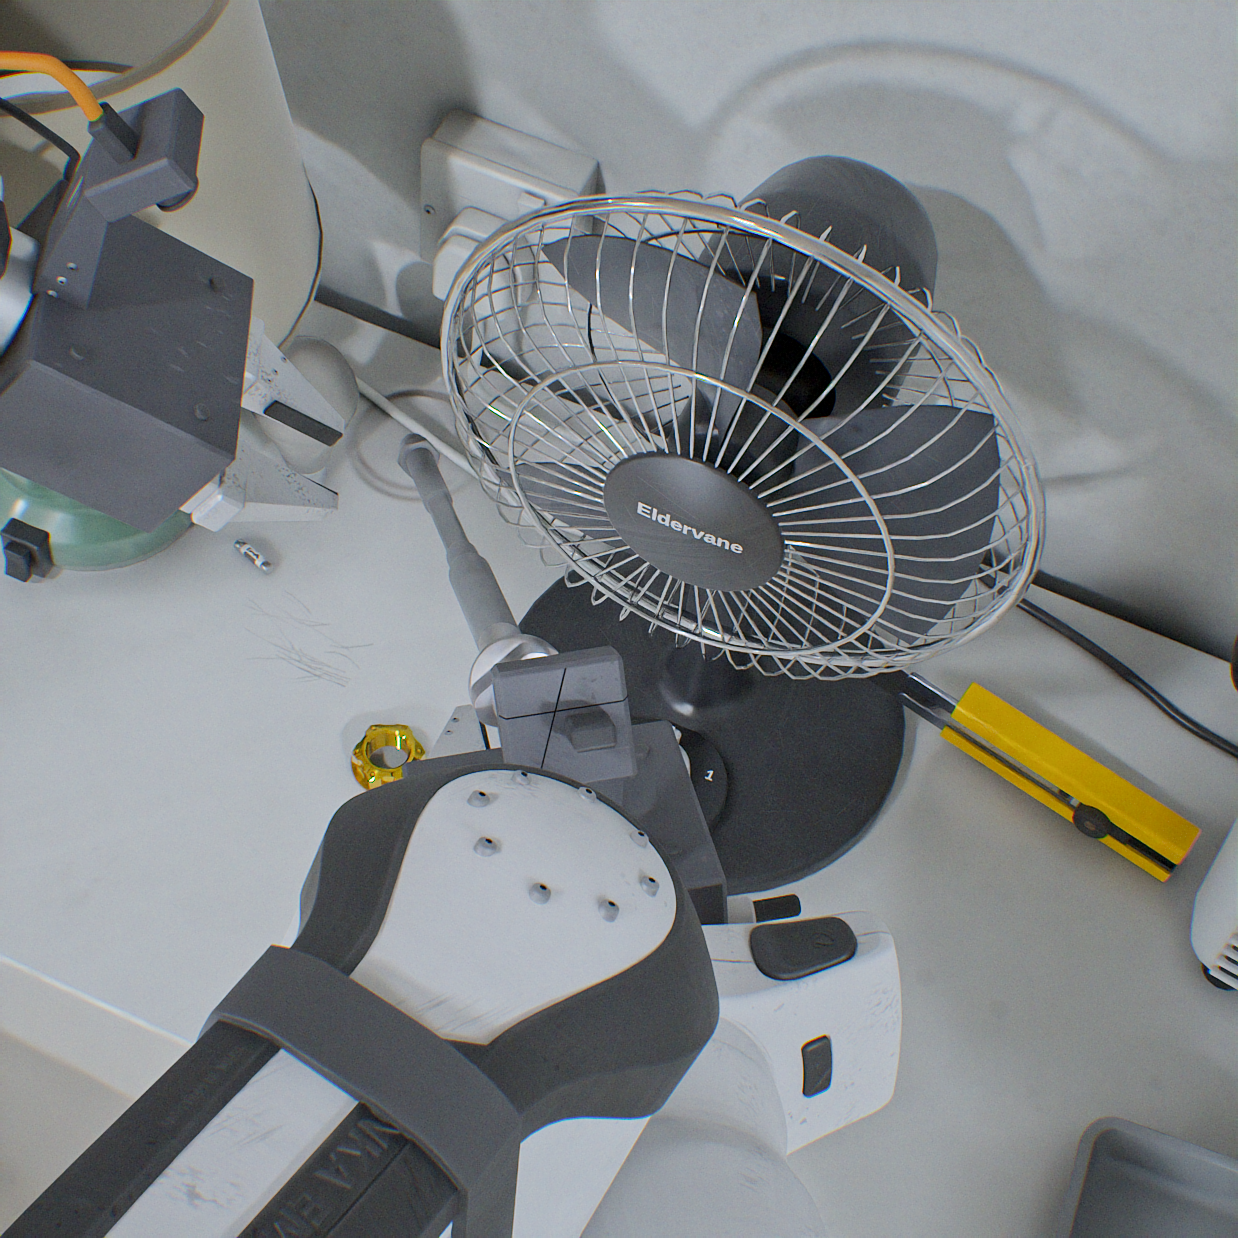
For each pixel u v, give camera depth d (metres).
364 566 1.260
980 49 1.049
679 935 0.531
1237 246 1.073
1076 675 1.256
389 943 0.497
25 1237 0.414
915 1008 1.140
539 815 0.535
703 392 0.961
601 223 1.238
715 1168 0.599
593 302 0.976
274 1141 0.447
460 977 0.495
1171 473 1.203
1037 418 1.214
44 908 1.133
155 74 0.945
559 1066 0.493
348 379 1.215
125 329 0.848
